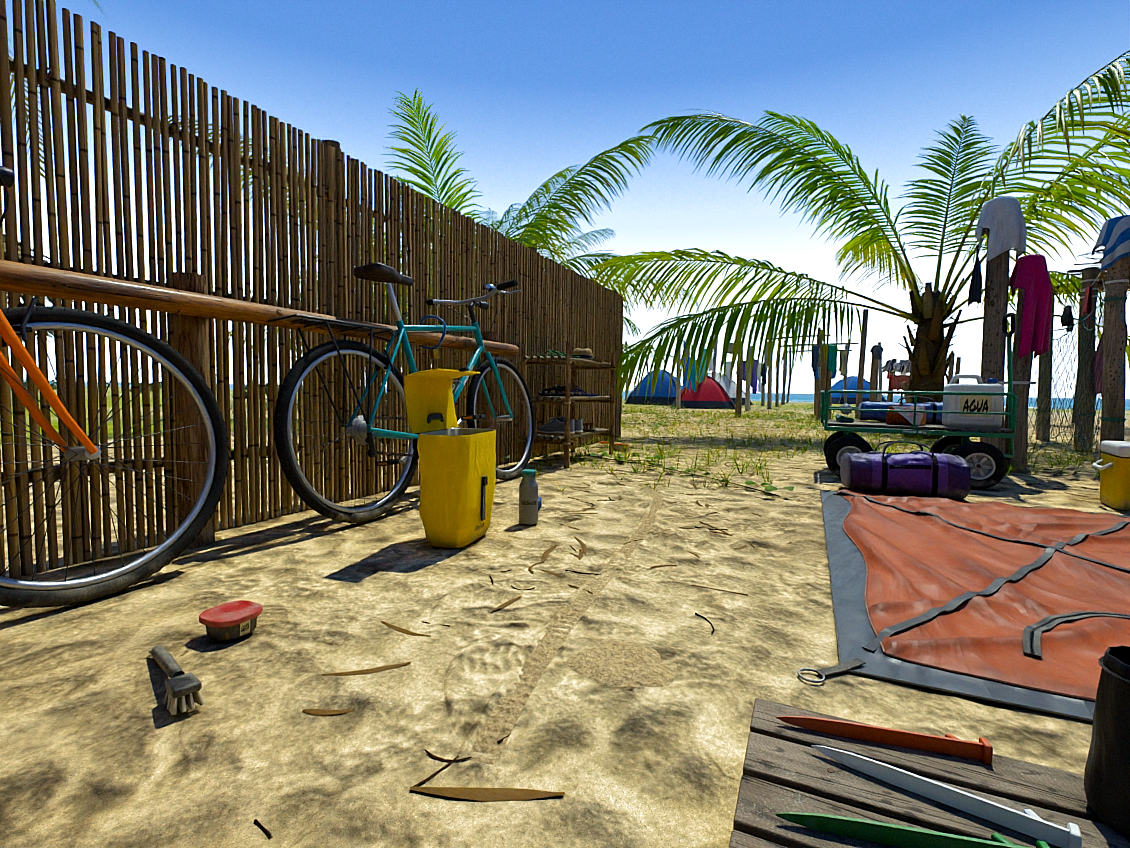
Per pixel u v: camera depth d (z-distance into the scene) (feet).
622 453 13.356
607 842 1.989
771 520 7.073
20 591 3.703
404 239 8.625
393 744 2.524
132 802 2.158
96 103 4.904
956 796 1.791
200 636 3.560
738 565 5.198
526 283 12.352
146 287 4.760
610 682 3.059
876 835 1.651
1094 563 5.005
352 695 2.906
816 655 3.453
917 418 10.096
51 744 2.480
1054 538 6.194
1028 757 2.521
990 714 2.858
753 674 3.206
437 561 5.150
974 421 9.859
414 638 3.575
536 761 2.415
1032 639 3.469
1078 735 2.687
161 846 1.950
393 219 8.408
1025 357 11.777
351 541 5.821
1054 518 7.045
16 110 4.450
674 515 7.235
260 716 2.709
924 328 20.556
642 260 20.351
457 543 5.483
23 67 4.472
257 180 6.340
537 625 3.800
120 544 5.252
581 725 2.678
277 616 3.885
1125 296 13.120
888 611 4.007
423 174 24.372
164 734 2.559
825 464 12.728
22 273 3.992
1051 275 20.949
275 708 2.779
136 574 4.322
